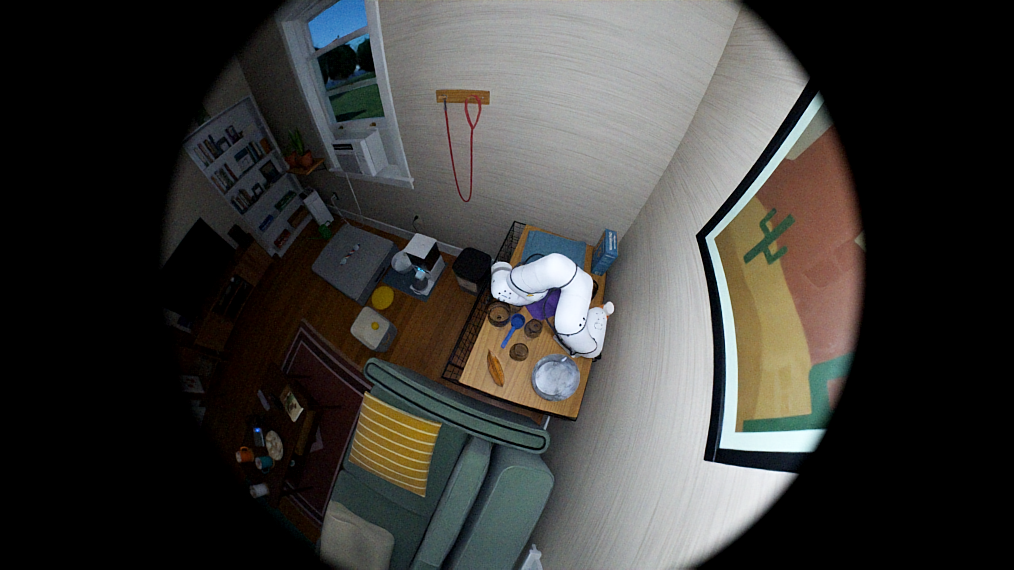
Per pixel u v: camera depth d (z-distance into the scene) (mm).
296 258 1673
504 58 532
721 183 334
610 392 611
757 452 78
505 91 653
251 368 926
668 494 168
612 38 361
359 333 1336
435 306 1580
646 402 405
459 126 844
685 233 487
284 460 438
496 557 254
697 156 443
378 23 391
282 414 602
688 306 401
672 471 199
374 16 357
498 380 611
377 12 344
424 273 1582
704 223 400
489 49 509
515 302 678
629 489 258
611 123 628
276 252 1554
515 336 861
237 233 972
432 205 1393
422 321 1506
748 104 194
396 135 940
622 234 1051
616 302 893
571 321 461
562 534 297
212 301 719
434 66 596
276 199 1493
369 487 522
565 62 492
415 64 590
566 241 1102
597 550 170
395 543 340
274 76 531
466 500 410
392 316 1497
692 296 396
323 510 478
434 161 1064
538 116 710
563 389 746
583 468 478
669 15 214
